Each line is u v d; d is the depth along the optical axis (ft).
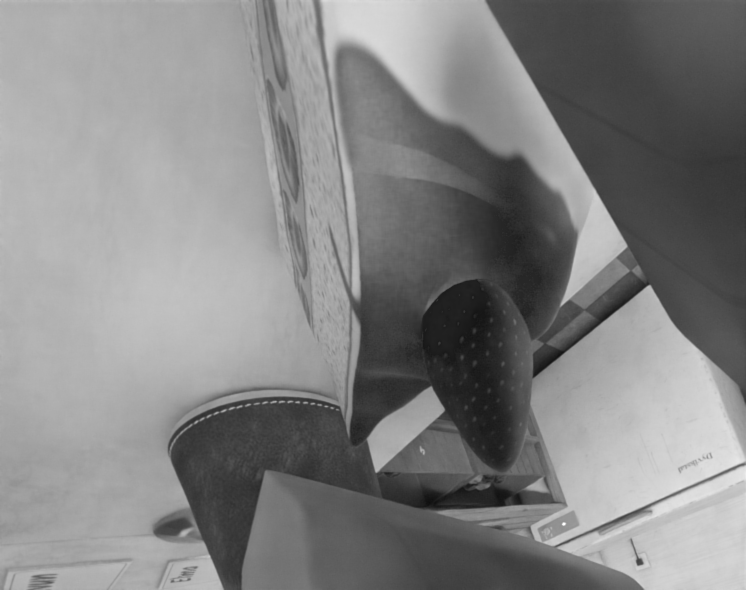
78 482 0.684
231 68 0.298
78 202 0.340
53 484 0.667
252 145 0.343
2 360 0.445
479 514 4.528
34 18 0.251
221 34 0.281
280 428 0.611
